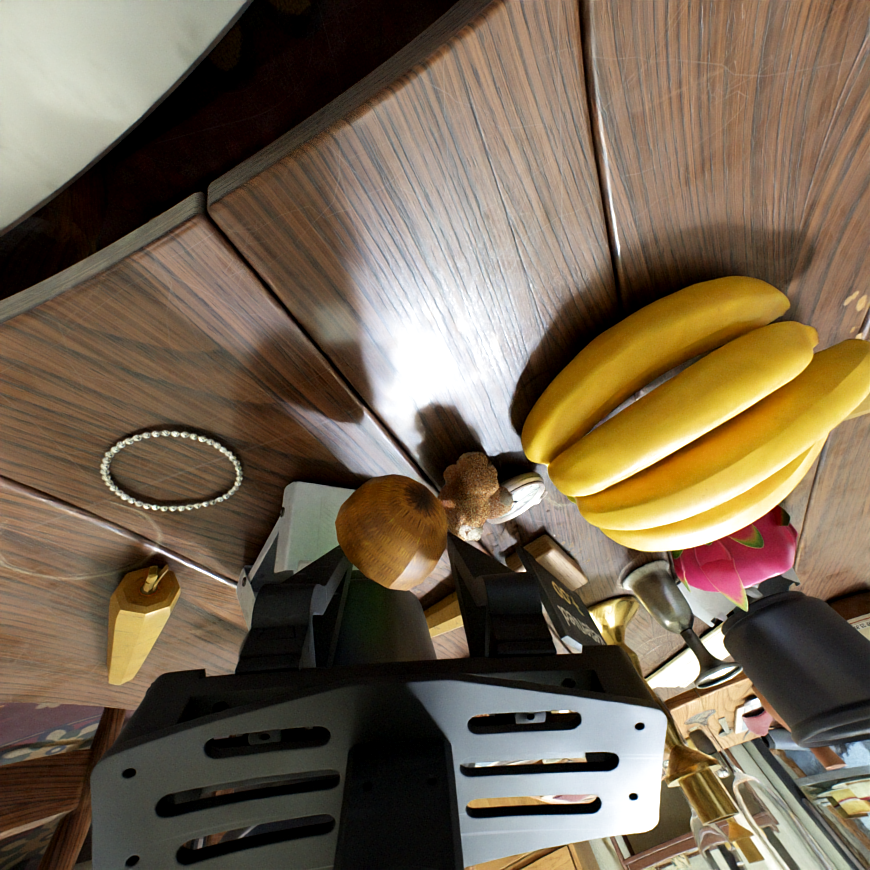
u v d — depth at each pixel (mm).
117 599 278
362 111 178
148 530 281
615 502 281
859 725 504
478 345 261
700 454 263
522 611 175
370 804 123
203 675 154
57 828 637
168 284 197
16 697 344
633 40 192
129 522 273
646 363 256
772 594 498
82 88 241
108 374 215
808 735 451
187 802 142
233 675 152
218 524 294
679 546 299
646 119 211
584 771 147
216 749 137
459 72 180
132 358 213
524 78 187
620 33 189
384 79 181
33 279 436
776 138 237
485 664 155
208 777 137
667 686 847
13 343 198
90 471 244
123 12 231
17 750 1742
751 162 240
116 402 224
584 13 184
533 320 261
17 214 262
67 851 626
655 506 269
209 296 205
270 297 213
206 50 241
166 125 760
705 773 469
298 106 785
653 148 220
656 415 247
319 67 764
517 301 250
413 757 134
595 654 160
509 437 320
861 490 536
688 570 421
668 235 252
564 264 244
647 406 249
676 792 2792
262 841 146
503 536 401
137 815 138
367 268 215
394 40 771
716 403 241
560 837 154
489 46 178
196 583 324
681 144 223
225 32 240
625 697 142
